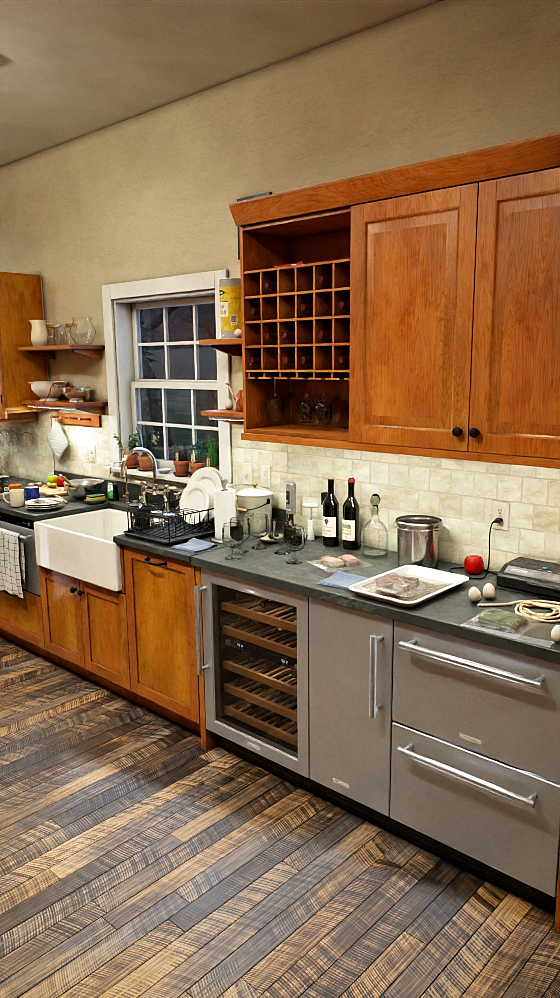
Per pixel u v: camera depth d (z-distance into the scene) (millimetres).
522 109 2577
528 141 2216
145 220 4025
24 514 4106
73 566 3815
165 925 2313
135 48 3095
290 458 3546
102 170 4212
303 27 2916
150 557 3406
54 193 4568
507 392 2422
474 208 2403
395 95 2898
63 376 4811
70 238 4525
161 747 3377
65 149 4421
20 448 5311
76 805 2943
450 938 2250
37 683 4065
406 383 2677
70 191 4451
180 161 3771
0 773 3179
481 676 2312
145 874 2543
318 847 2674
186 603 3288
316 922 2319
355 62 2997
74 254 4522
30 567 4203
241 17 2826
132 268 4163
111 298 4304
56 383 4623
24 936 2276
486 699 2313
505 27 2575
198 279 3783
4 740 3456
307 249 3287
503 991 2061
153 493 4152
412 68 2833
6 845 2705
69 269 4582
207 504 3555
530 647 2158
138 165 3995
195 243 3787
